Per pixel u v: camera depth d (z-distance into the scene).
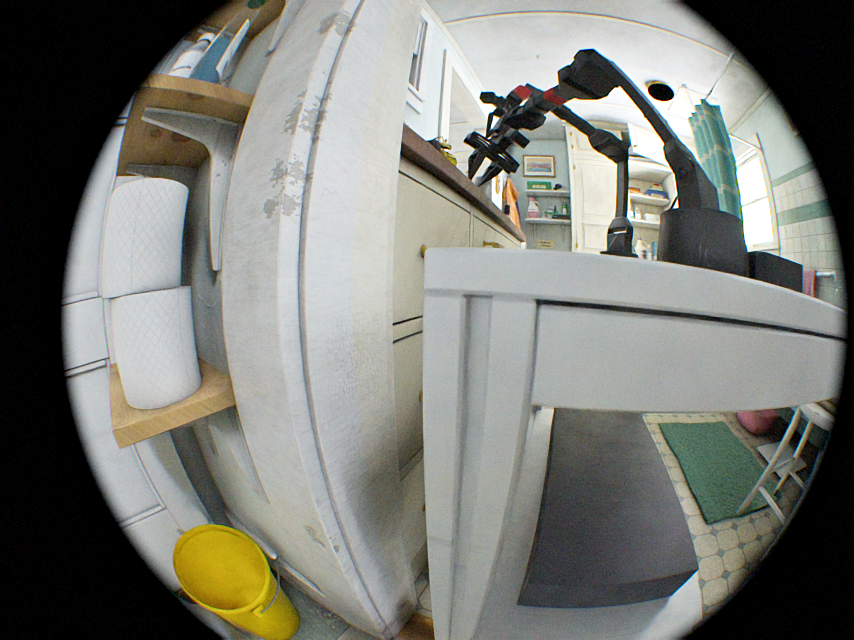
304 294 0.175
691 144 1.819
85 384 0.115
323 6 0.122
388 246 0.270
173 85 0.071
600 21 0.784
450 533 0.120
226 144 0.191
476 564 0.119
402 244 0.359
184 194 0.161
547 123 2.478
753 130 0.849
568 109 0.637
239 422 0.248
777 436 0.631
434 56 1.140
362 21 0.141
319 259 0.184
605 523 0.375
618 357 0.087
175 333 0.163
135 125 0.072
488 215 0.725
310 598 0.335
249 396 0.193
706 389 0.075
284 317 0.165
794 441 0.495
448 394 0.108
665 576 0.201
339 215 0.195
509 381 0.099
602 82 0.333
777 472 0.402
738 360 0.069
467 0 0.832
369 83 0.186
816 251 0.502
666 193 2.331
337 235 0.197
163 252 0.145
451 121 2.644
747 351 0.066
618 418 0.783
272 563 0.356
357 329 0.232
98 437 0.120
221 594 0.193
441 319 0.104
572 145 2.368
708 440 0.872
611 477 0.508
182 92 0.087
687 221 0.215
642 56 0.972
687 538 0.259
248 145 0.163
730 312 0.067
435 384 0.109
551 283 0.090
